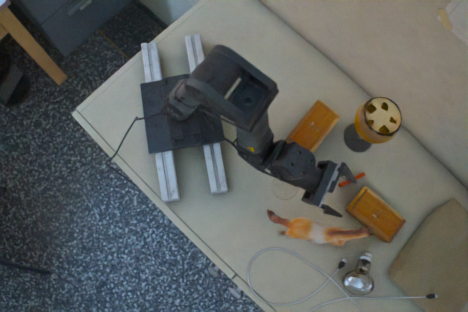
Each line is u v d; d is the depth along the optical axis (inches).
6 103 78.83
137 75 43.42
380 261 38.99
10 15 55.84
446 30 27.72
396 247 39.33
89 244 72.56
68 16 71.34
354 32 36.99
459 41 27.45
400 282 37.46
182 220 41.87
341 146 41.80
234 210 40.12
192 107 32.79
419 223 39.92
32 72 80.69
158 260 72.12
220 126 40.22
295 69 43.79
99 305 69.89
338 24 37.97
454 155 38.57
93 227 73.33
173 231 73.43
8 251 71.80
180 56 44.00
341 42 39.92
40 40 82.51
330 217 40.04
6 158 76.19
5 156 76.29
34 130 77.66
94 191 74.95
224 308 70.22
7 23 56.52
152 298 70.44
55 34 72.21
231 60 25.31
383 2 30.86
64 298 70.01
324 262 38.97
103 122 42.11
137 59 43.87
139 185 40.71
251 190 40.61
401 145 41.91
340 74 43.74
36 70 80.80
